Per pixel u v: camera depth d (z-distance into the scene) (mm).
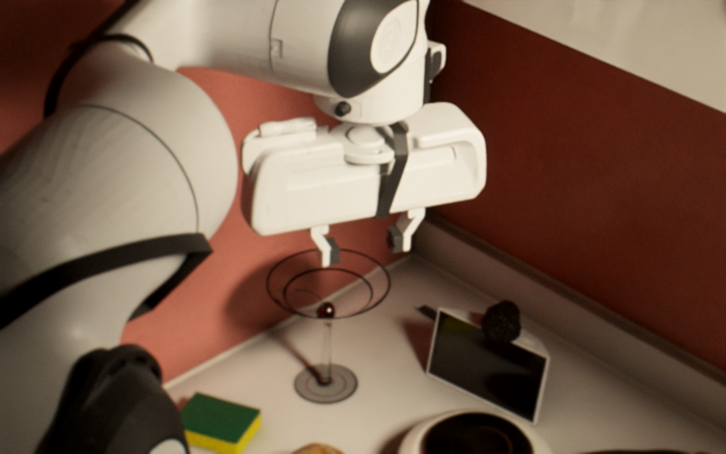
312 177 1128
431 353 1659
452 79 1774
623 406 1647
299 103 1625
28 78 1330
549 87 1670
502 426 1498
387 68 1014
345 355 1690
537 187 1730
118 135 754
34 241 692
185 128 785
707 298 1602
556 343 1744
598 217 1677
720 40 1080
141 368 716
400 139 1140
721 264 1574
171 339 1594
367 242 1808
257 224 1120
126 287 732
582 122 1651
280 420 1577
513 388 1608
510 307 1594
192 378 1629
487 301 1811
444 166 1178
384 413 1602
